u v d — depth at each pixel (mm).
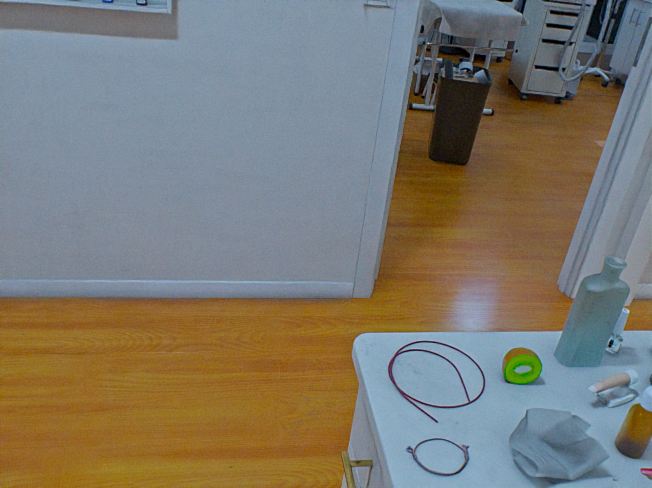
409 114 4439
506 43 6020
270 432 1789
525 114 4726
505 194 3403
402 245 2802
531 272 2712
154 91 1911
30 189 2016
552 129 4476
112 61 1849
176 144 2006
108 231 2131
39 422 1735
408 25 1903
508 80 5420
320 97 1992
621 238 2449
